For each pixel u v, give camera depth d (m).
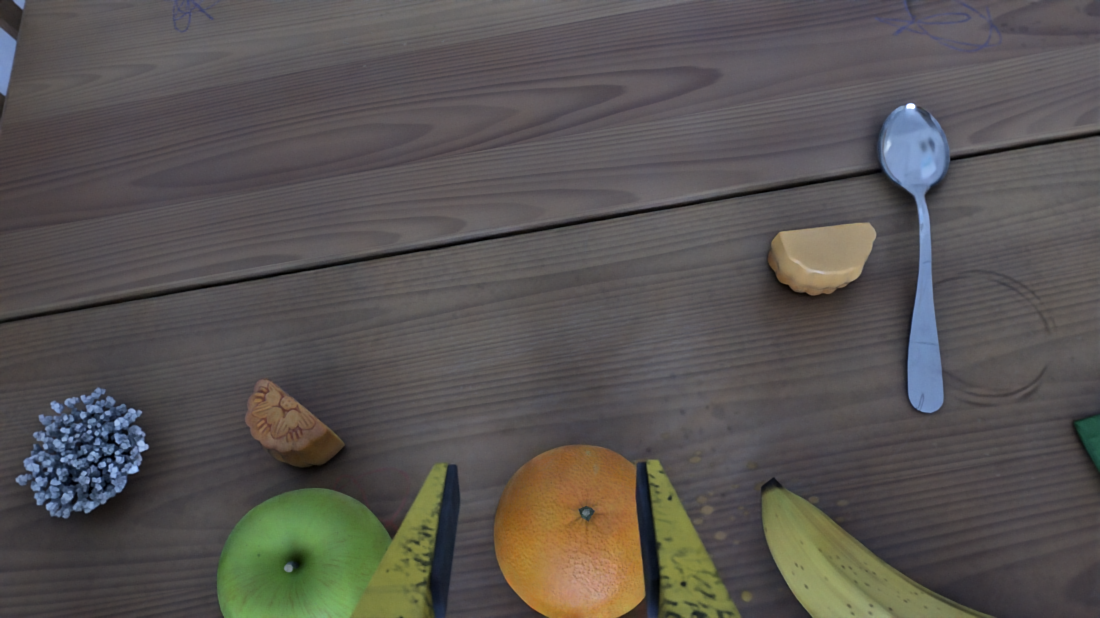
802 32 0.556
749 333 0.466
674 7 0.577
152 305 0.515
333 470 0.457
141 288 0.522
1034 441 0.425
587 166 0.527
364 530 0.381
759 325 0.468
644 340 0.471
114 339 0.507
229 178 0.552
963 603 0.396
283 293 0.509
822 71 0.540
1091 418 0.421
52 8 0.642
